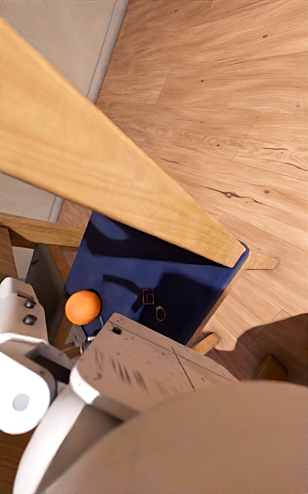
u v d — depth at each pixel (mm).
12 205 1642
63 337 690
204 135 810
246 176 672
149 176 72
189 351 105
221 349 673
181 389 52
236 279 291
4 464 174
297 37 604
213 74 808
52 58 1297
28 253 1979
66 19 1238
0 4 1056
